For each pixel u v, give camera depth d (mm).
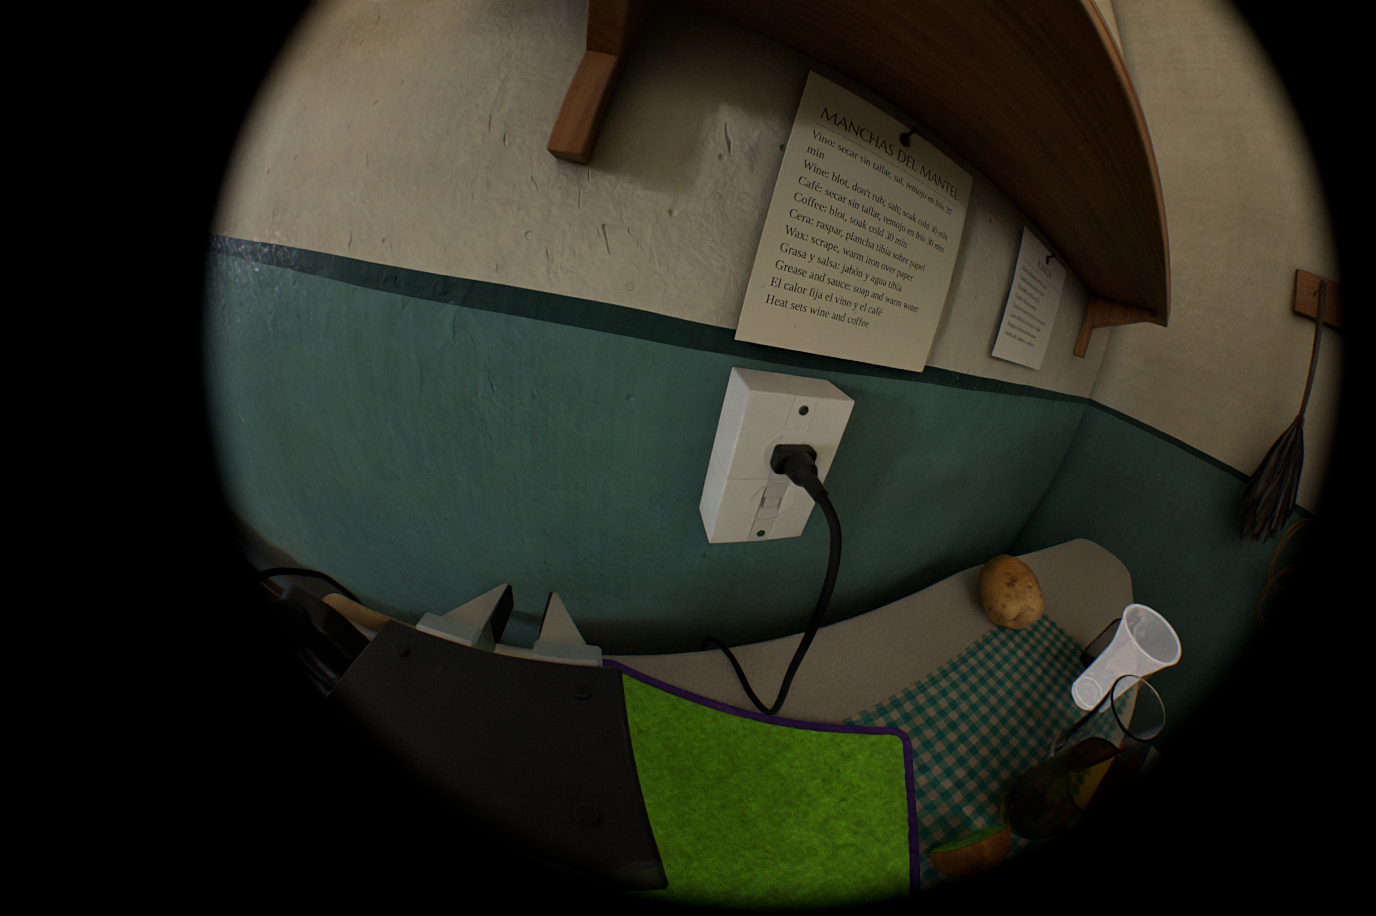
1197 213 298
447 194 110
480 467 153
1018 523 578
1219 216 243
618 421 182
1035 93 111
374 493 116
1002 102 133
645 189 154
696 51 137
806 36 138
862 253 201
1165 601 217
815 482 157
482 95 101
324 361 86
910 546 362
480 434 149
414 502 133
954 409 300
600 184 144
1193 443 293
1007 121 147
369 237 92
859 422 252
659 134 147
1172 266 377
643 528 209
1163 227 140
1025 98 119
